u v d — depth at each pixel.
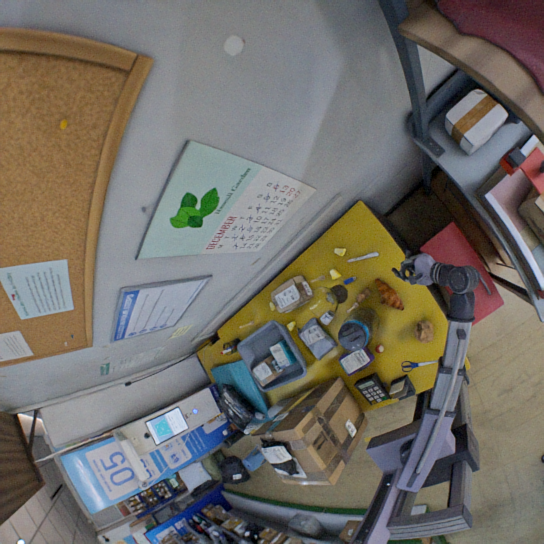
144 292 0.607
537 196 0.273
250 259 0.840
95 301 0.507
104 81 0.155
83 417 1.137
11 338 0.354
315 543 1.364
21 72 0.082
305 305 1.056
